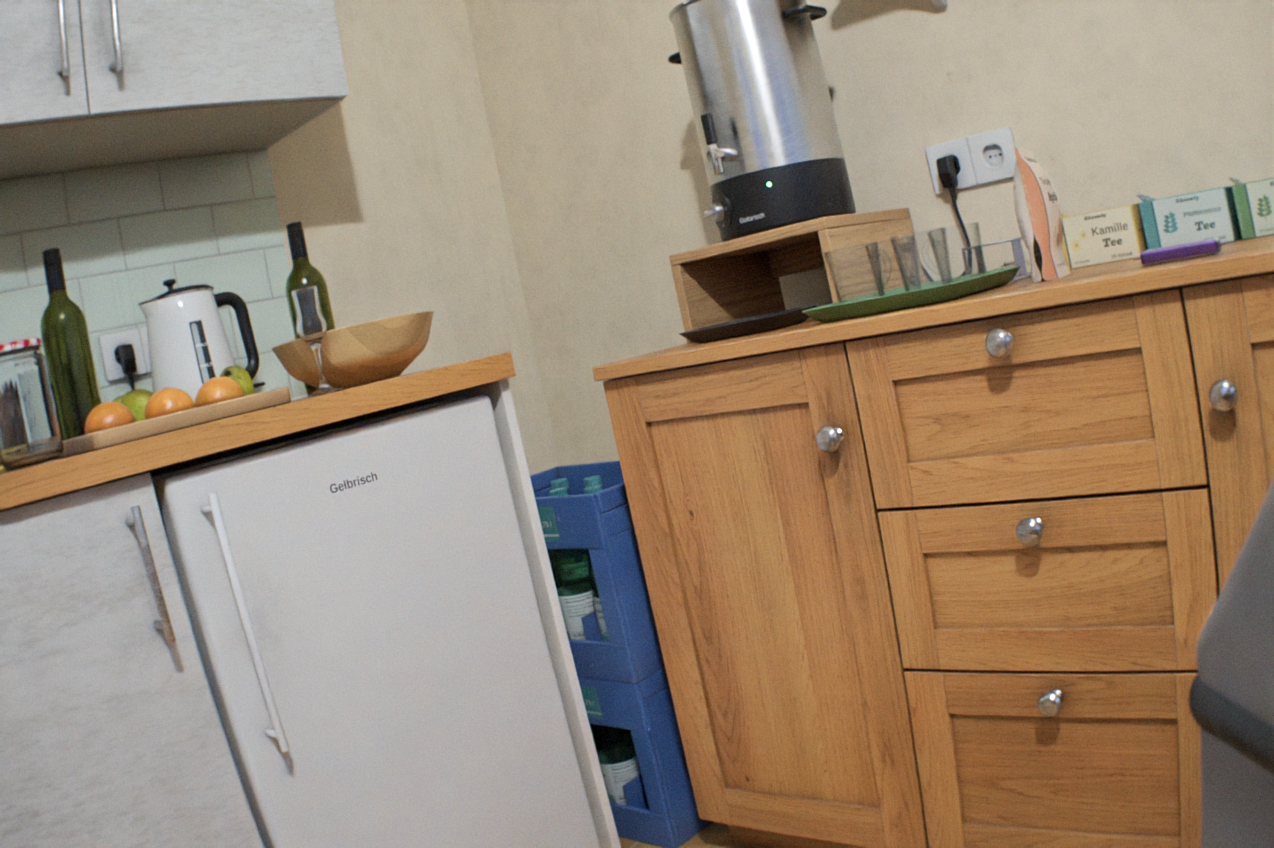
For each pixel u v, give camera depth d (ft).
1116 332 3.683
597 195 7.501
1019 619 4.193
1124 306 3.642
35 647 3.562
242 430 4.294
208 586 4.169
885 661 4.648
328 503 4.645
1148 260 3.749
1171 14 4.680
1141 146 4.962
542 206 7.883
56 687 3.600
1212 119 4.670
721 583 5.241
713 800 5.546
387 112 7.422
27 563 3.588
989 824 4.441
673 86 6.871
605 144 7.358
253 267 6.533
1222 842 1.836
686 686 5.505
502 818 5.114
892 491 4.469
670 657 5.540
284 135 6.439
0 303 5.264
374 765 4.633
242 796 4.121
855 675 4.805
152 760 3.851
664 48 6.854
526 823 5.218
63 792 3.539
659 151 7.059
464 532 5.174
